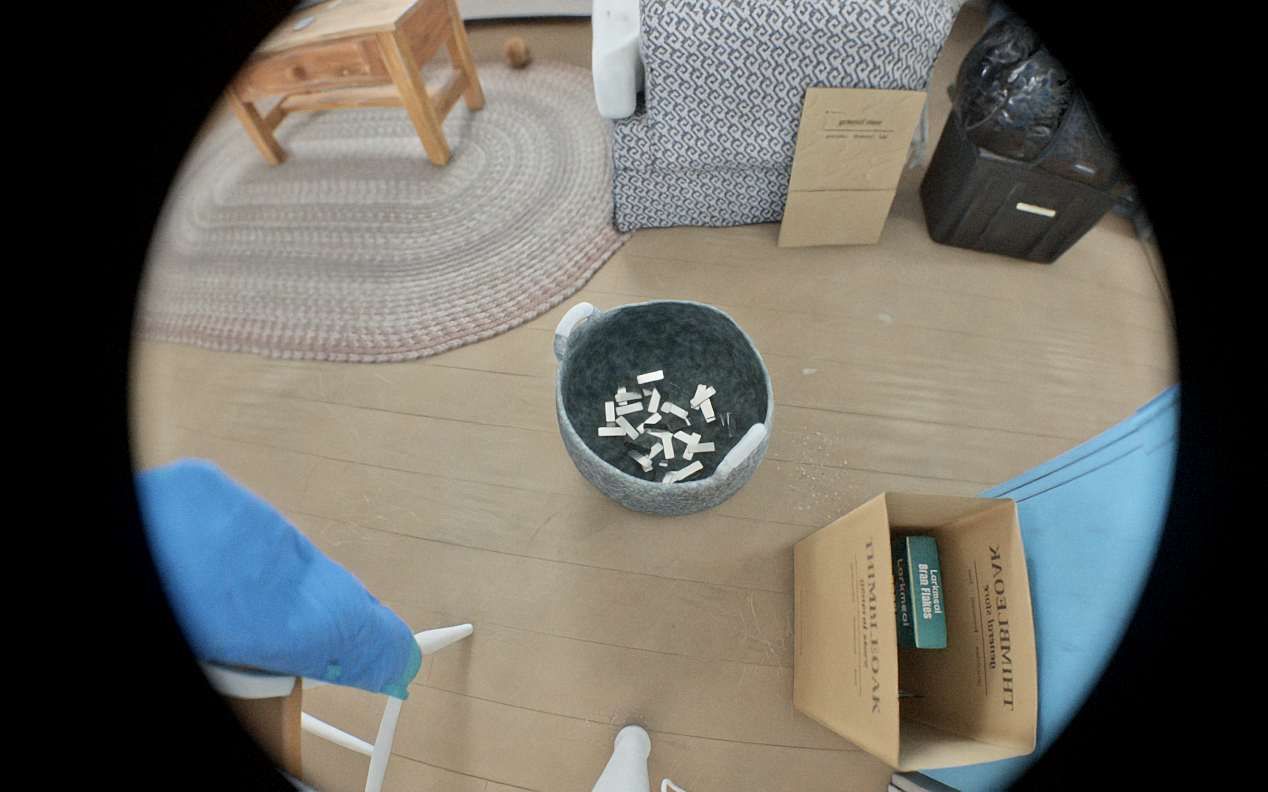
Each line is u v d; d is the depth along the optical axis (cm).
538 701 82.4
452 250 131.6
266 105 178.2
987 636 56.4
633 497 81.8
